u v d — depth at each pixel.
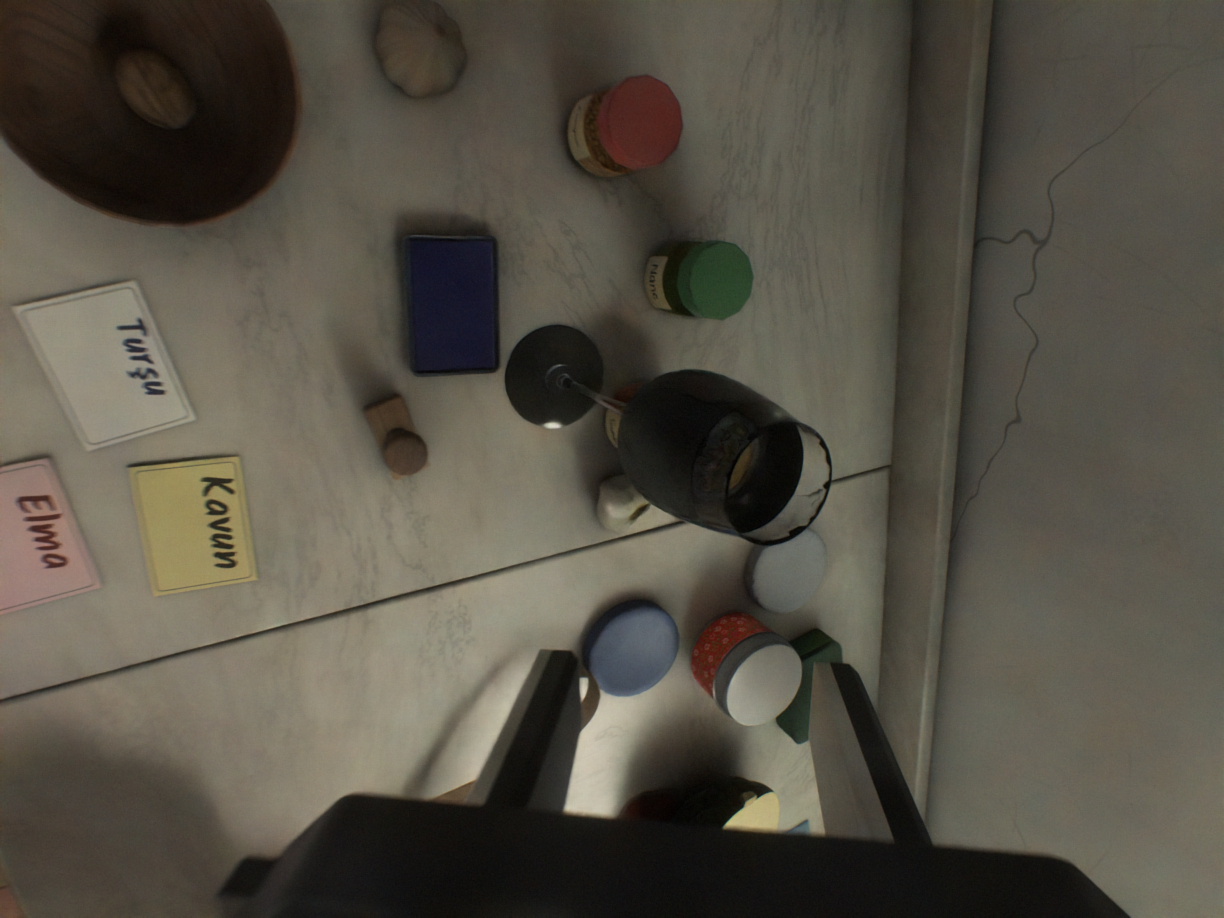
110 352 0.383
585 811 0.611
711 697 0.600
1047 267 0.499
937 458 0.599
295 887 0.079
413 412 0.462
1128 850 0.528
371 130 0.410
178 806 0.465
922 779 0.703
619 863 0.080
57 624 0.409
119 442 0.398
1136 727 0.503
